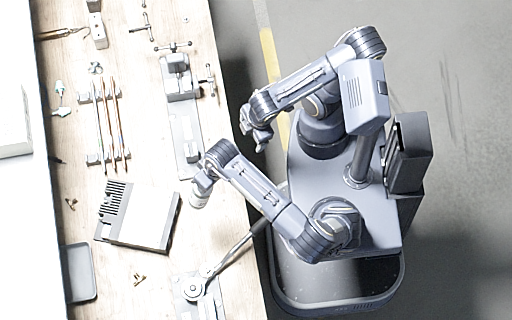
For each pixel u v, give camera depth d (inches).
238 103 175.23
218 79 138.50
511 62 182.44
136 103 136.28
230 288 128.69
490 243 170.32
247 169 109.77
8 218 107.32
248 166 110.00
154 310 126.92
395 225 130.04
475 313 165.96
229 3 181.76
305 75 116.57
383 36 182.07
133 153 133.81
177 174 133.32
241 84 176.51
